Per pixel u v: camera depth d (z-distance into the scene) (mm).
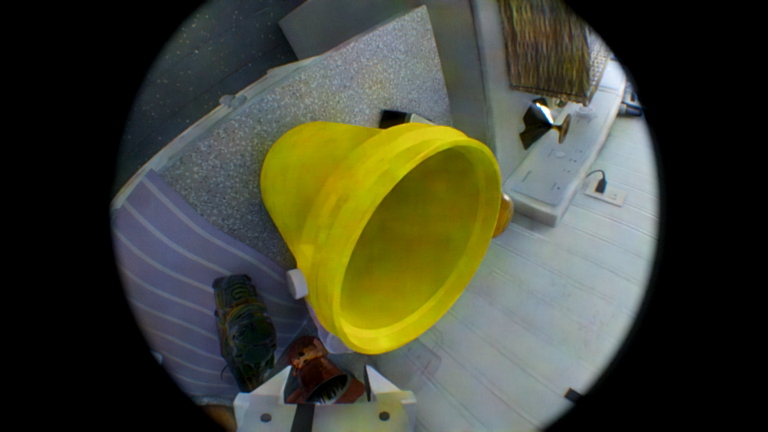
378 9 519
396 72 323
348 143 170
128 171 757
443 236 258
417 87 357
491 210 217
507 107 539
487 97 491
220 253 262
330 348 289
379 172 125
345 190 122
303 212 158
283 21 848
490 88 473
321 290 131
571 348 459
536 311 540
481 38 408
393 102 340
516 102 558
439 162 222
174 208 216
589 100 414
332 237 122
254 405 116
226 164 236
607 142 780
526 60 432
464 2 378
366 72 296
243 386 224
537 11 341
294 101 256
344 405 127
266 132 250
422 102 374
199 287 259
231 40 831
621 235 564
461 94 536
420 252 268
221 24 783
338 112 293
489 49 422
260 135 247
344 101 293
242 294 231
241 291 234
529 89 473
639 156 684
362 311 204
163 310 237
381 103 328
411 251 274
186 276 245
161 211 209
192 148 211
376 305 221
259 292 313
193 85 812
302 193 165
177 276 238
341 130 203
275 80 604
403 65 326
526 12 361
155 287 225
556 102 624
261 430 98
